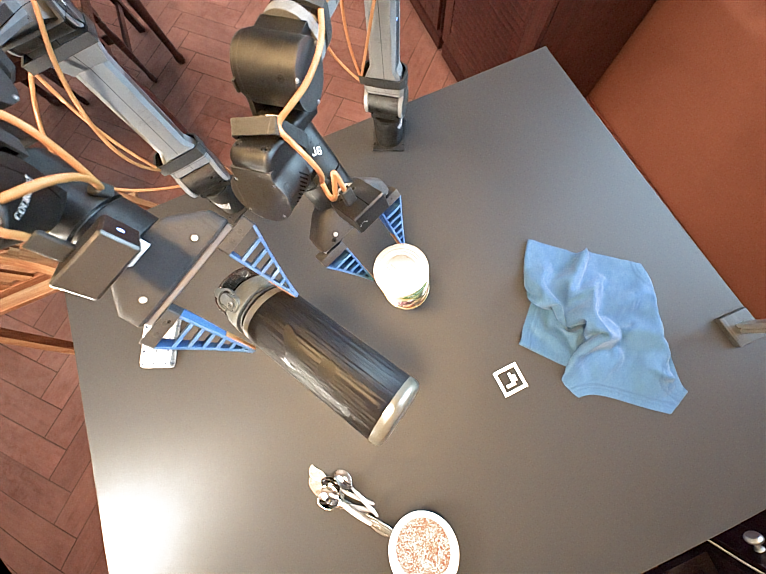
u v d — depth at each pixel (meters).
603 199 0.692
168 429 0.620
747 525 0.718
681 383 0.594
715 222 1.227
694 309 0.625
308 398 0.621
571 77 1.325
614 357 0.596
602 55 1.271
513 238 0.680
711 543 0.726
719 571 0.710
